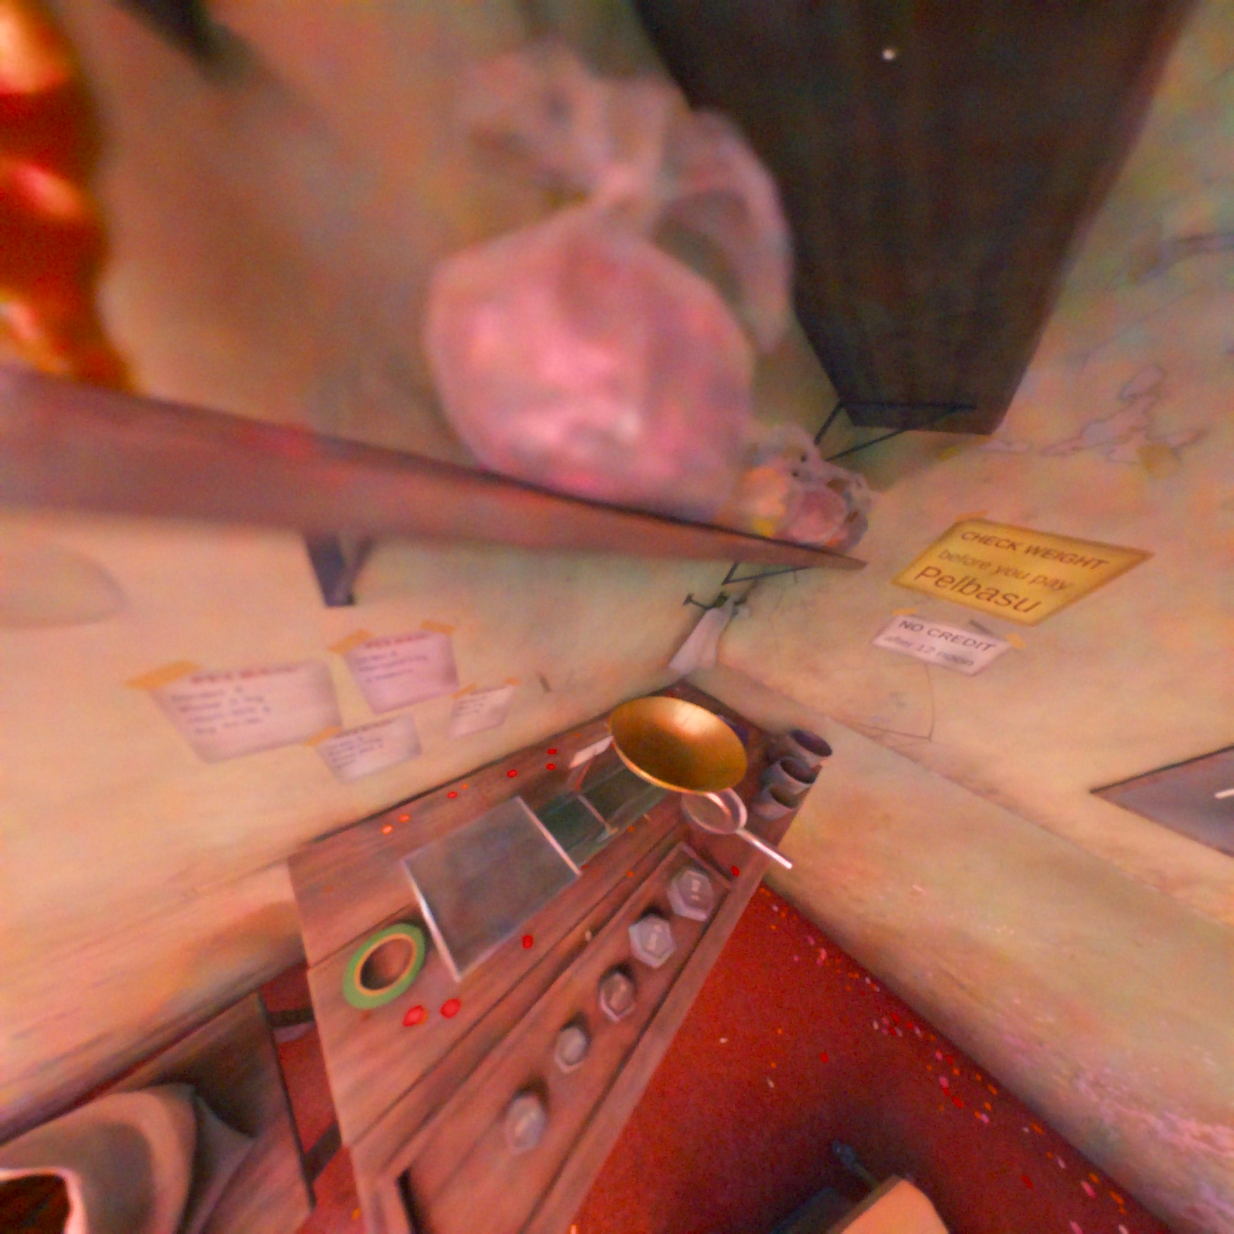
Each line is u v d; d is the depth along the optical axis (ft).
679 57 0.580
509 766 2.155
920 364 1.270
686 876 1.665
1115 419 1.583
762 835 2.125
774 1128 2.409
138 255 0.438
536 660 1.699
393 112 0.476
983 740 2.275
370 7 0.420
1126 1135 2.420
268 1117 1.362
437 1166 0.888
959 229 0.746
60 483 0.170
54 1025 1.373
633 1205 2.024
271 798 1.241
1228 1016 1.920
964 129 0.579
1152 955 2.050
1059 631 1.901
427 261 0.589
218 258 0.472
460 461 0.844
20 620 0.588
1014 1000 2.640
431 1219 0.825
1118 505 1.649
